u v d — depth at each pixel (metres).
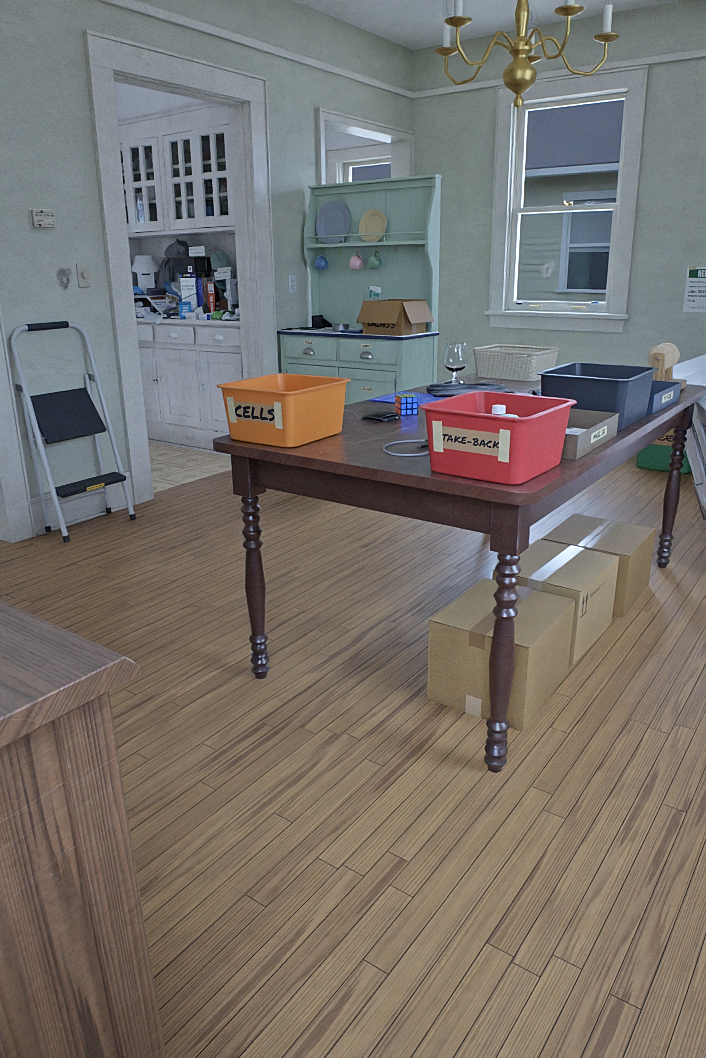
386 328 4.235
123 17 3.430
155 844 1.627
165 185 4.743
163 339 5.122
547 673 2.108
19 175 3.183
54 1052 0.657
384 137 5.341
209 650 2.471
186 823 1.691
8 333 3.284
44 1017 0.640
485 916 1.433
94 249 3.554
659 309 4.844
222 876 1.539
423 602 2.808
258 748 1.959
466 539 3.453
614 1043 1.182
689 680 2.249
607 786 1.793
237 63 4.042
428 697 2.172
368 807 1.737
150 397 5.392
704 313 4.691
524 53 2.095
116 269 3.654
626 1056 1.160
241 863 1.573
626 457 2.295
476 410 1.840
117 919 0.682
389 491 1.808
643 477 4.434
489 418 1.548
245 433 1.992
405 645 2.489
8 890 0.587
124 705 2.159
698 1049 1.166
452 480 1.620
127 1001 0.713
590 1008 1.242
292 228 4.655
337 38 4.655
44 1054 0.647
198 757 1.924
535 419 1.545
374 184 4.411
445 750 1.942
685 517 3.718
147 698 2.194
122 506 3.946
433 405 1.679
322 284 4.855
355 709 2.130
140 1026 0.735
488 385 2.835
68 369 3.565
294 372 4.703
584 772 1.846
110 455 3.859
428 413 1.637
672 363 2.781
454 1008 1.249
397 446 1.935
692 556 3.216
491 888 1.500
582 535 2.788
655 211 4.691
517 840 1.627
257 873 1.546
